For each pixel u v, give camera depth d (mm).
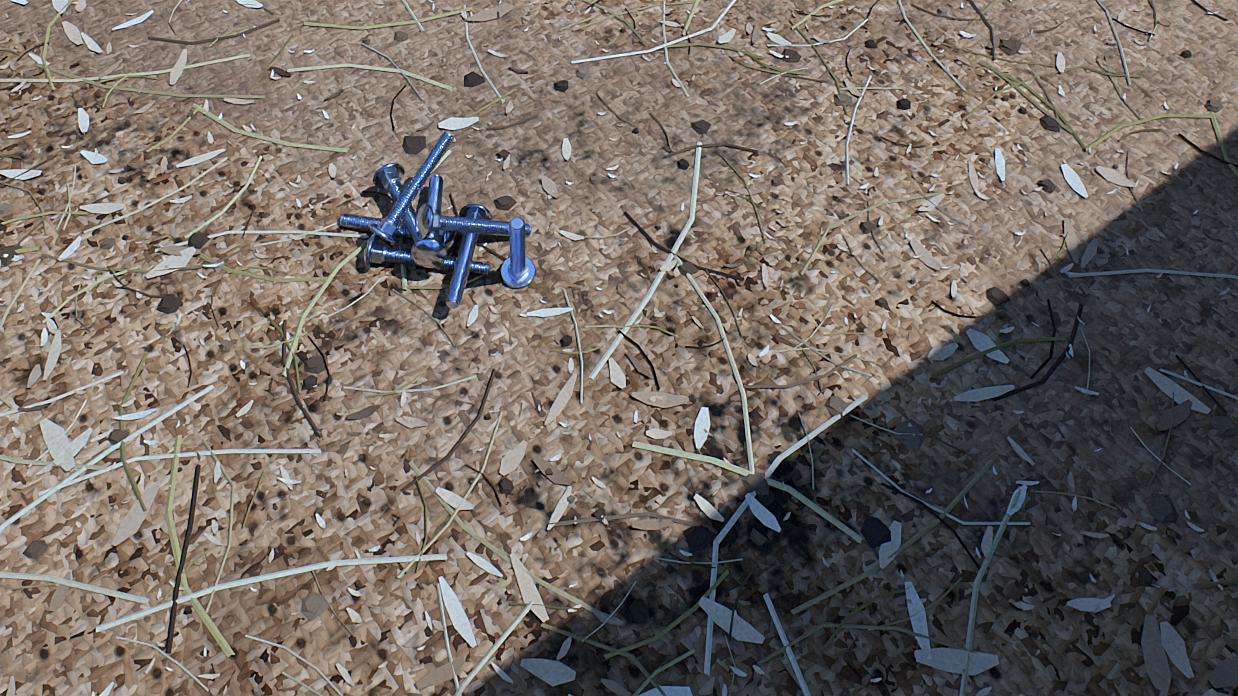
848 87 907
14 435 694
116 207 815
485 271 775
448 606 627
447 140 789
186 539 649
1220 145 868
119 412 705
